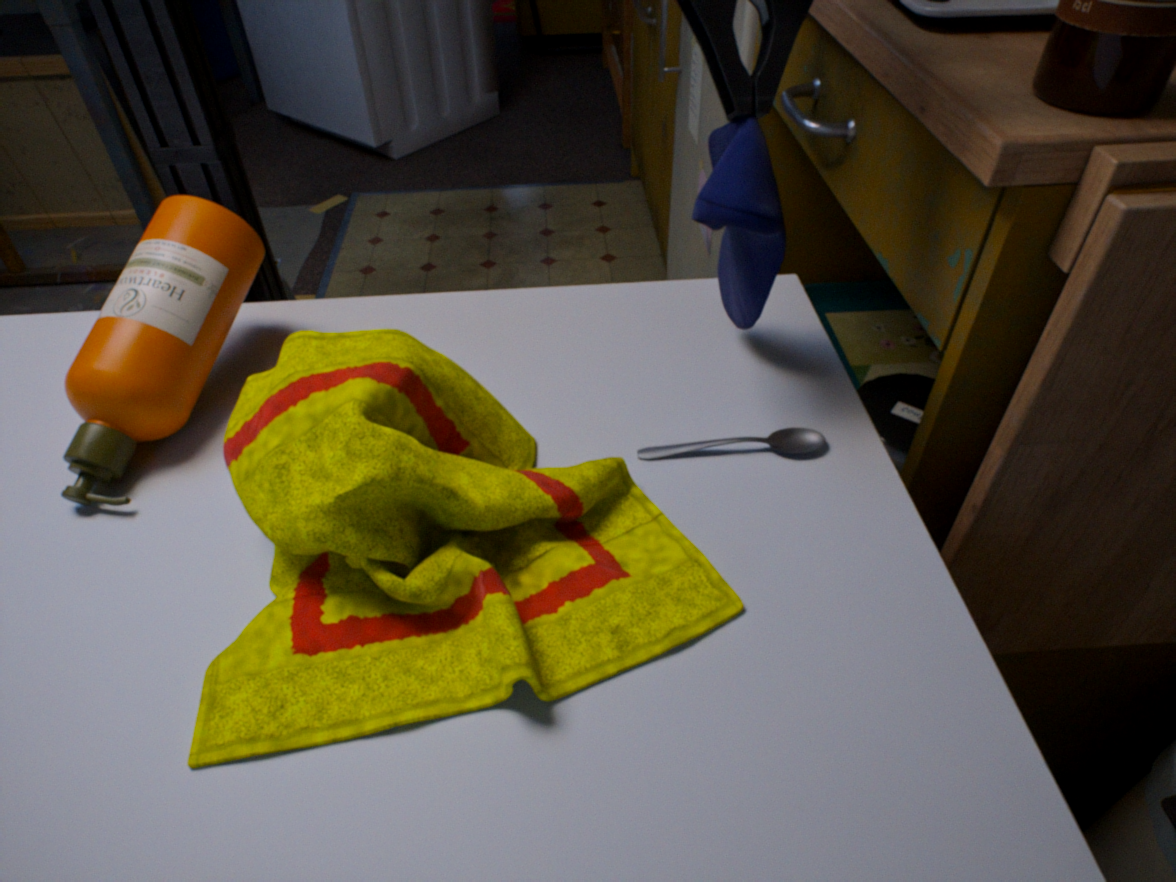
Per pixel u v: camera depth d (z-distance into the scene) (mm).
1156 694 910
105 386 506
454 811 368
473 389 508
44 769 387
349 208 2376
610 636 431
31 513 516
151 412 522
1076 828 356
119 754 392
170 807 372
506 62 3379
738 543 483
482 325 666
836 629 436
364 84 2428
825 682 412
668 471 531
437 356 493
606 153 2640
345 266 2122
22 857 357
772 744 388
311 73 2556
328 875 348
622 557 470
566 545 464
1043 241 483
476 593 427
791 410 575
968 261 519
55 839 363
